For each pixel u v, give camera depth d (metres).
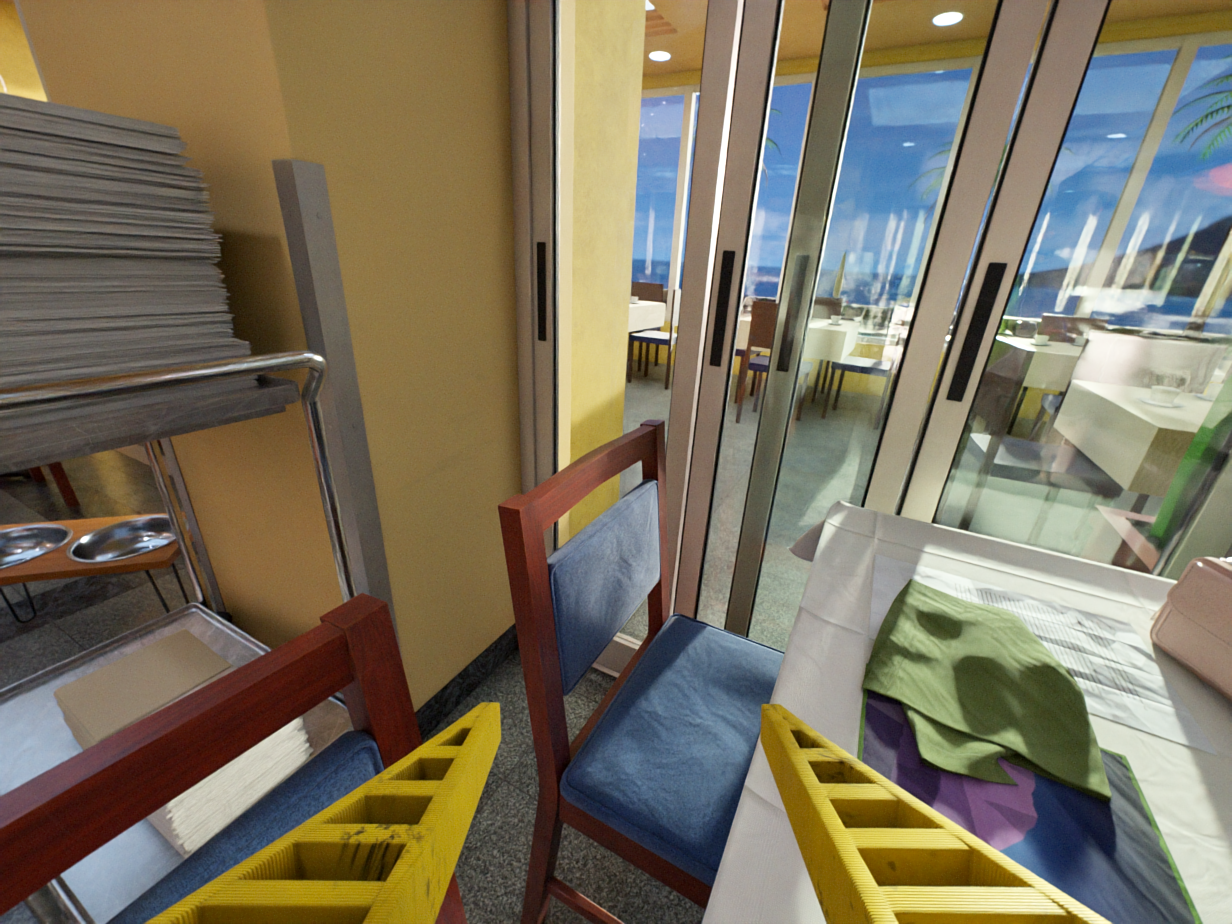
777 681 0.496
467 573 1.261
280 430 0.959
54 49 0.896
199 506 1.261
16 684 1.043
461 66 0.916
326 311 0.795
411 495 1.040
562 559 0.635
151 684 0.945
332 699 1.069
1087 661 0.560
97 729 0.854
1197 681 0.541
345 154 0.769
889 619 0.606
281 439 0.968
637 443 0.813
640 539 0.830
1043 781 0.421
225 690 0.313
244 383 0.775
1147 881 0.355
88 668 1.110
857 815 0.078
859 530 0.815
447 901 0.497
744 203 0.901
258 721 0.328
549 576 0.615
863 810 0.078
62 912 0.641
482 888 0.961
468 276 1.043
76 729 0.899
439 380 1.037
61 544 1.359
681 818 0.636
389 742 0.411
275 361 0.666
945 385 0.847
